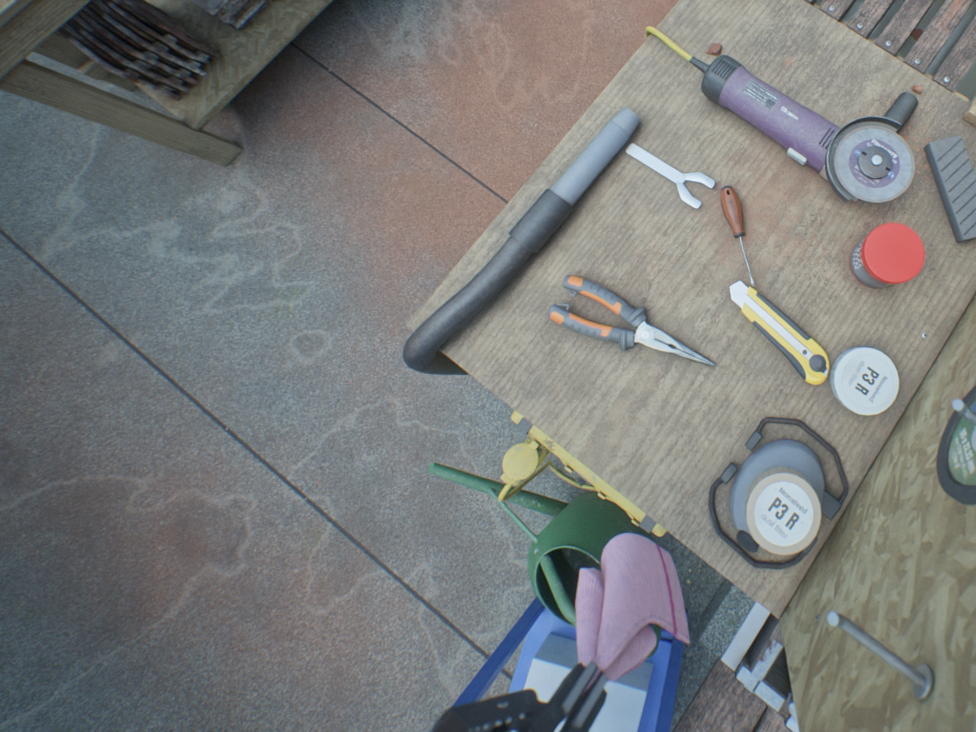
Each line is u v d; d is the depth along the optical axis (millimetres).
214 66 1496
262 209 1570
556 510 1315
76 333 1481
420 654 1321
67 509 1382
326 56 1686
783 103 737
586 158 739
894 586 472
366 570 1361
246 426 1436
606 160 753
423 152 1616
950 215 756
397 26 1713
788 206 769
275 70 1670
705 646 1336
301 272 1530
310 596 1346
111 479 1400
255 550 1367
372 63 1683
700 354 720
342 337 1492
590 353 718
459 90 1666
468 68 1683
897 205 771
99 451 1414
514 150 1625
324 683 1304
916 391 718
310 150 1613
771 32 832
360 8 1726
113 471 1404
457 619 1341
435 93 1663
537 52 1699
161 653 1314
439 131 1635
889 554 514
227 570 1356
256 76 1664
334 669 1311
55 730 1275
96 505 1385
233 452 1419
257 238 1551
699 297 737
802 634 573
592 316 729
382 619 1337
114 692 1294
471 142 1629
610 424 698
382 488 1406
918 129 799
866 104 806
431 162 1610
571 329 708
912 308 738
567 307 713
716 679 1319
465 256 745
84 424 1429
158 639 1320
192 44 1419
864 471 690
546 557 1106
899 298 741
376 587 1352
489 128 1639
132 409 1439
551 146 1629
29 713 1282
